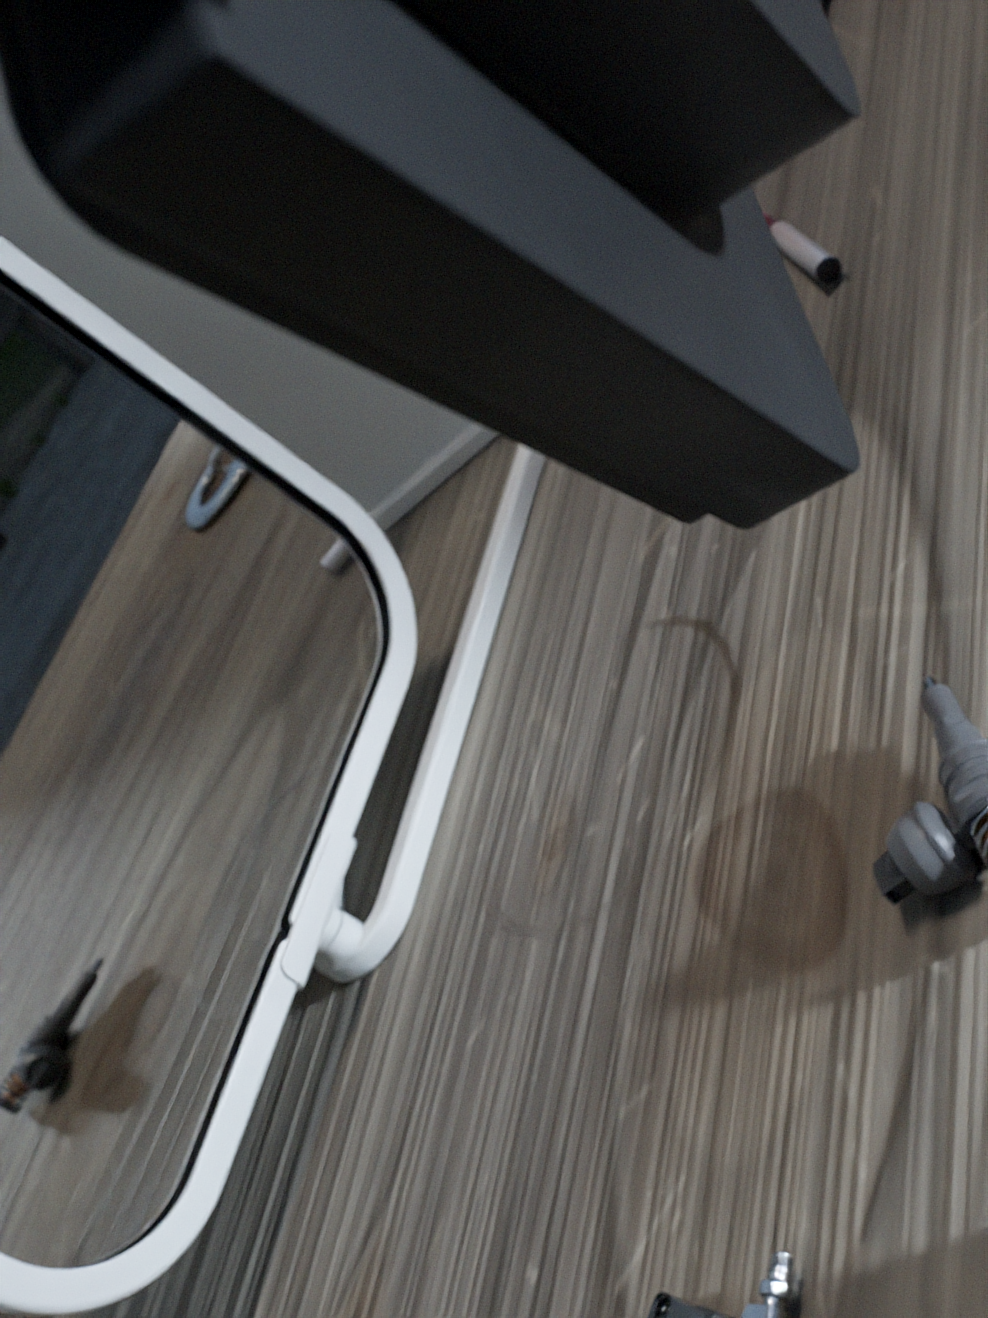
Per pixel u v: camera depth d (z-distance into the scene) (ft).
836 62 0.196
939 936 0.780
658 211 0.190
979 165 1.150
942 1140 0.713
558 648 1.237
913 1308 0.678
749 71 0.174
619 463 0.189
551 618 1.273
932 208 1.167
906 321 1.110
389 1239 0.988
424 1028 1.088
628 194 0.183
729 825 0.954
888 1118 0.743
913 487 0.998
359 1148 1.069
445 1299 0.916
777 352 0.208
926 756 0.857
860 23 1.445
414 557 1.563
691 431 0.187
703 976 0.897
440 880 1.181
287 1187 1.111
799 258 1.238
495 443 1.564
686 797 1.003
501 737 1.229
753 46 0.170
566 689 1.193
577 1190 0.880
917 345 1.083
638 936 0.963
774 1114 0.799
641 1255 0.816
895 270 1.159
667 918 0.951
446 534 1.533
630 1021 0.925
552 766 1.147
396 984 1.148
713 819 0.969
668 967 0.925
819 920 0.851
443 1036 1.065
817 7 0.204
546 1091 0.949
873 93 1.346
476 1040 1.033
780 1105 0.799
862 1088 0.765
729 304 0.198
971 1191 0.688
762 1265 0.753
